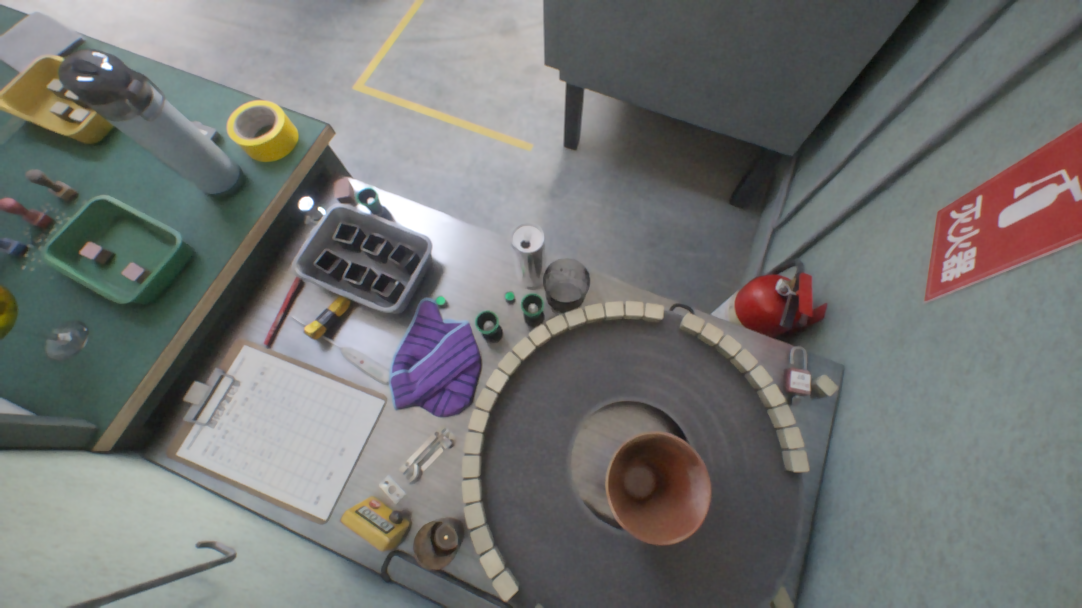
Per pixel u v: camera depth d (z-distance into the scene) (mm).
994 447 459
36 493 501
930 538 490
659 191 1802
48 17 931
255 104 808
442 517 693
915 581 487
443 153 1856
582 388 705
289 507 693
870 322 757
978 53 754
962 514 464
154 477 670
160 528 539
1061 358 428
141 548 484
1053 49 592
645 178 1822
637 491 697
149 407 732
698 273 1683
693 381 710
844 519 633
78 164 820
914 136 852
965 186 656
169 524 557
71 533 458
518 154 1857
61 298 733
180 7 2123
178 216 785
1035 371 448
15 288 739
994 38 727
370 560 672
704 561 626
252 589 498
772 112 1308
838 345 827
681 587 616
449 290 817
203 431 729
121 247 763
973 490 463
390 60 2022
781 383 765
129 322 721
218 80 1977
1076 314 430
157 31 2071
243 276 813
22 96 840
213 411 736
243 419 736
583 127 1905
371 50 2041
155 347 707
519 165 1839
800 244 1149
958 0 890
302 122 854
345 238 837
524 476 662
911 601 483
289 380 757
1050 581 368
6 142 835
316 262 788
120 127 619
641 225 1750
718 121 1414
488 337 765
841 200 1065
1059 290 456
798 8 1034
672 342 731
